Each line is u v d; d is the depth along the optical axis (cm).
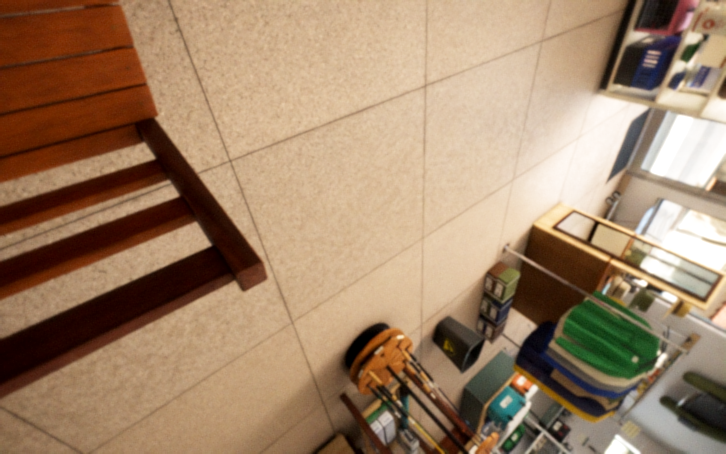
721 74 236.1
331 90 140.5
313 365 225.4
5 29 51.5
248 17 110.2
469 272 311.1
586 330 298.6
